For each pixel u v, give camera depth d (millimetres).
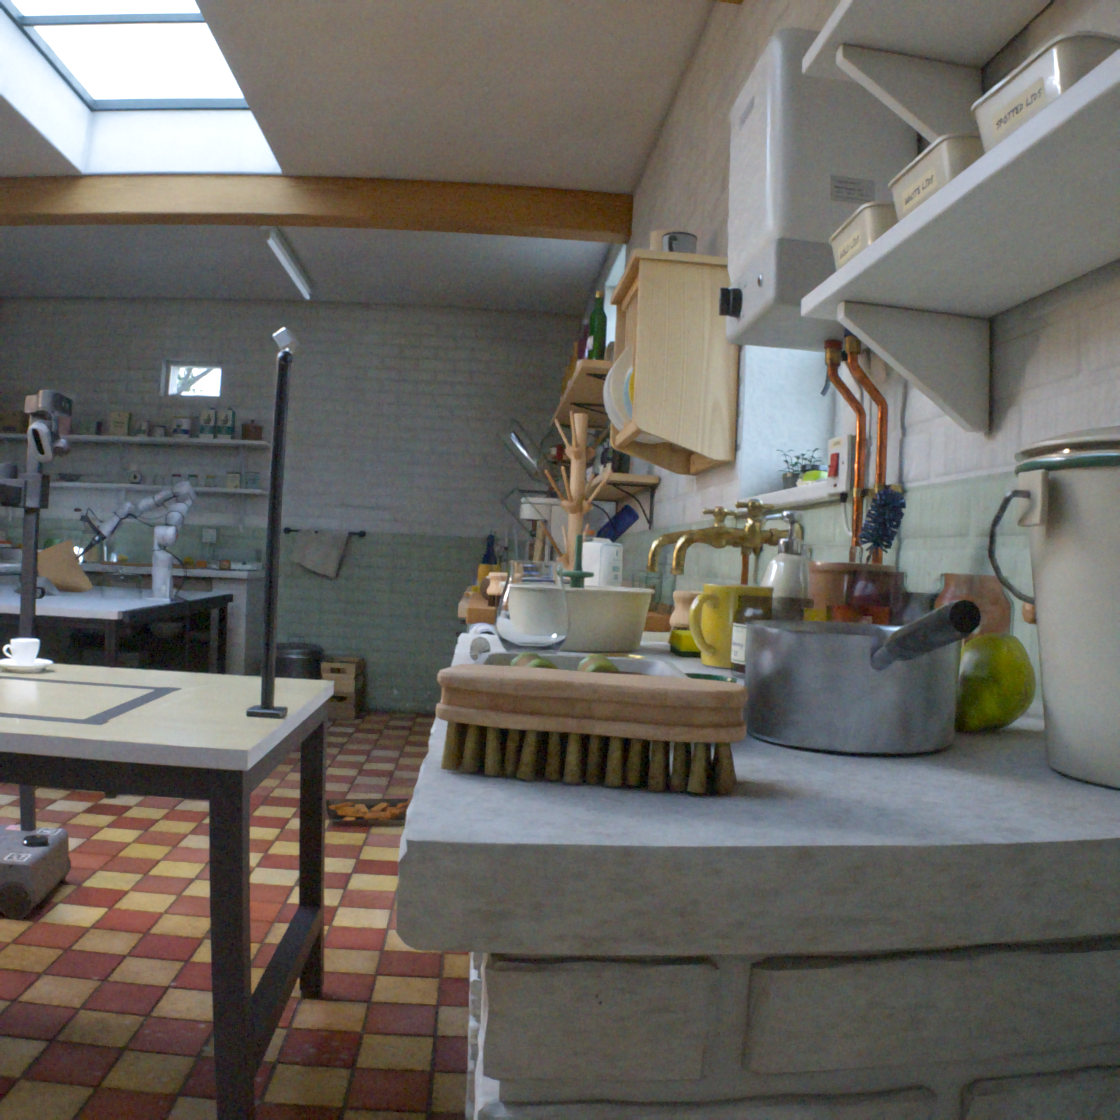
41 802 3494
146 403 6107
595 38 2783
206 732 1467
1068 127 564
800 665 615
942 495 1169
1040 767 575
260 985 1678
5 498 2459
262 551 6193
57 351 6049
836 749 603
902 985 411
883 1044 411
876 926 400
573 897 389
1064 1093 419
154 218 4014
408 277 5576
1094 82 522
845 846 398
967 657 709
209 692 1870
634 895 391
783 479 2123
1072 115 549
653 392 2189
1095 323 842
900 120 1200
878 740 597
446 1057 1895
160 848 3109
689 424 2197
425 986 2238
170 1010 1977
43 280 5614
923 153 810
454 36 2801
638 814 442
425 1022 2048
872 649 596
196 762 1355
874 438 1404
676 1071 403
